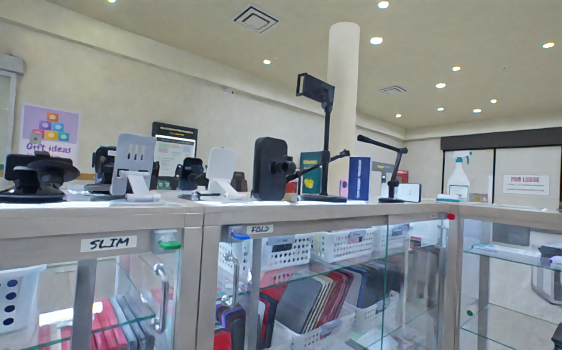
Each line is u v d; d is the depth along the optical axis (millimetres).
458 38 4325
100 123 4560
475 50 4660
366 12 3810
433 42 4481
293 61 5496
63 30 4132
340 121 4011
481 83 6037
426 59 5076
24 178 371
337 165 4000
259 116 6623
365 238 920
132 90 4853
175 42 4975
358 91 7016
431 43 4514
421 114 8789
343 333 874
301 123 7523
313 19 4045
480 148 9068
